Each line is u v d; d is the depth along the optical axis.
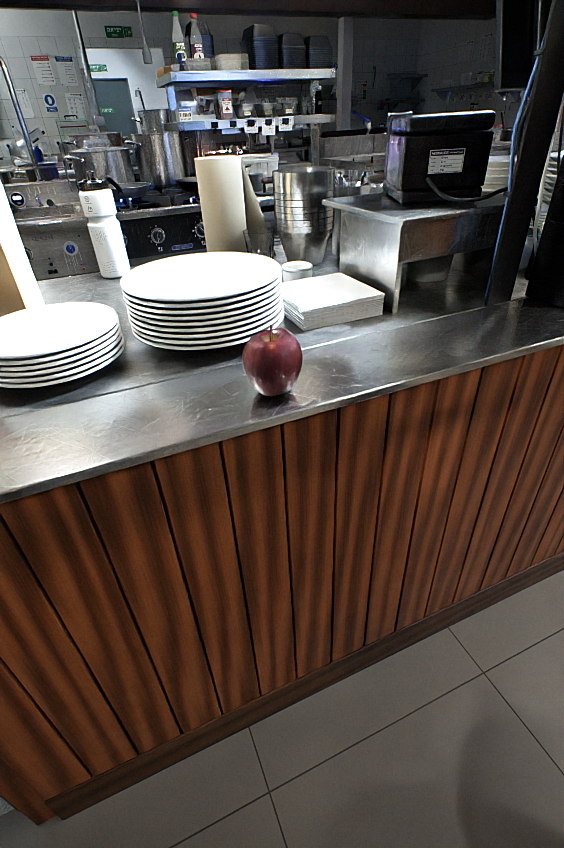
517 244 0.776
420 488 0.843
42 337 0.660
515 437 0.884
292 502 0.716
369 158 2.873
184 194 2.157
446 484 0.870
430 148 0.758
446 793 0.937
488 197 0.772
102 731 0.829
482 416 0.804
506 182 1.211
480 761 0.981
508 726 1.033
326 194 1.008
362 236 0.842
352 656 1.086
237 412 0.561
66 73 5.570
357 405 0.663
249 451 0.625
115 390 0.624
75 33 5.422
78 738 0.810
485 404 0.789
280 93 6.615
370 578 0.948
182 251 2.210
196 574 0.711
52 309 0.736
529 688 1.099
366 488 0.775
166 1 3.393
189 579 0.710
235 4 3.565
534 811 0.908
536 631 1.217
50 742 0.783
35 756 0.786
